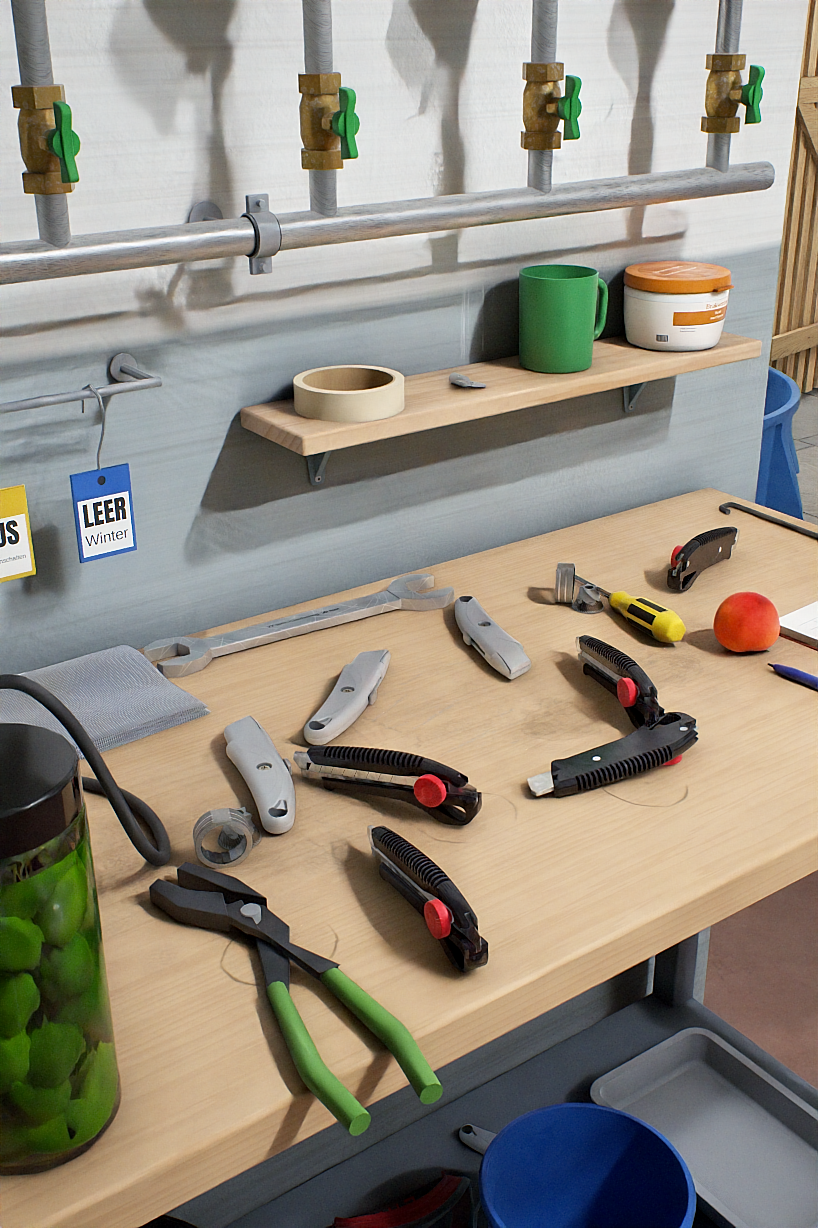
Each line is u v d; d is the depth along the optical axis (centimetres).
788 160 151.1
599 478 150.5
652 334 136.8
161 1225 118.4
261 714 110.1
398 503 135.1
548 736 106.5
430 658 119.1
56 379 110.1
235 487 123.5
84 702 110.4
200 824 89.9
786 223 466.1
